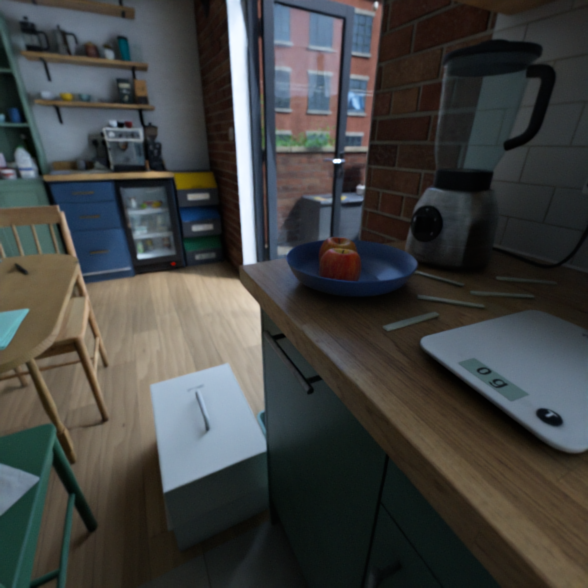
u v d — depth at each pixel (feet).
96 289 8.895
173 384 4.044
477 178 1.903
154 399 3.805
